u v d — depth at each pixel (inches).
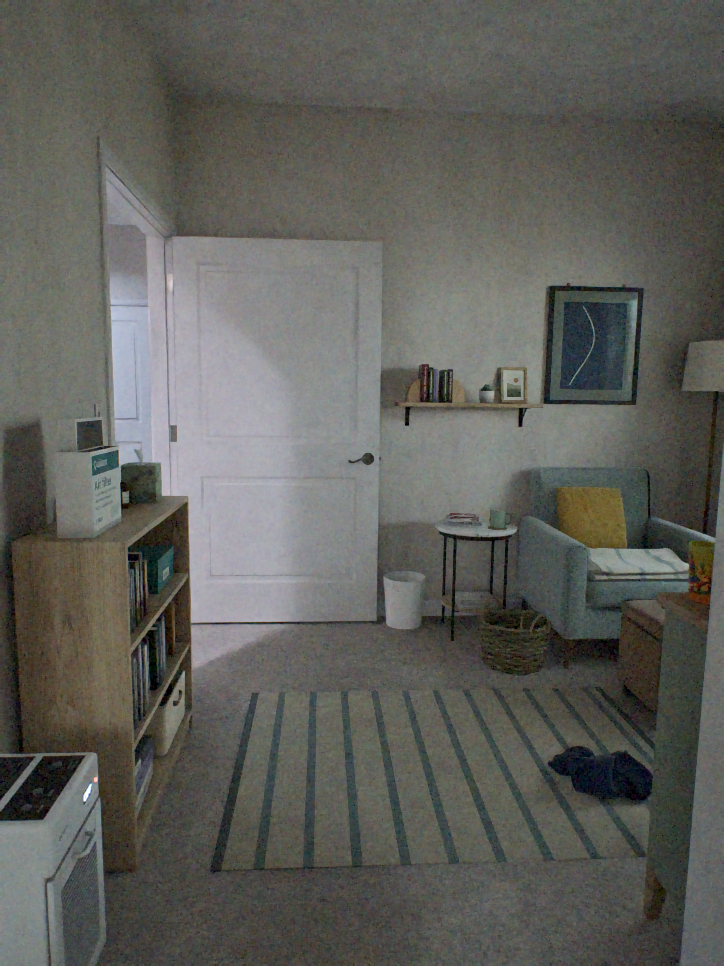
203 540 140.10
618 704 107.54
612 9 100.96
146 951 58.52
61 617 64.35
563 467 144.57
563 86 125.84
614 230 142.44
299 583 142.40
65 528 65.09
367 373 137.52
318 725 98.95
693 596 57.64
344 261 134.30
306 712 103.00
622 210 142.00
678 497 151.19
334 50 113.90
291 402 137.37
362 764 88.55
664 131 140.42
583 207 141.39
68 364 79.07
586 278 143.39
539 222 141.21
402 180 138.29
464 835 74.37
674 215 142.85
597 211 141.69
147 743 77.09
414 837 73.92
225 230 137.31
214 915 62.69
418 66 118.99
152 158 117.69
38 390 70.72
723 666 43.79
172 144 133.32
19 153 66.05
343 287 135.03
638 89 126.66
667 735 59.40
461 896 65.49
